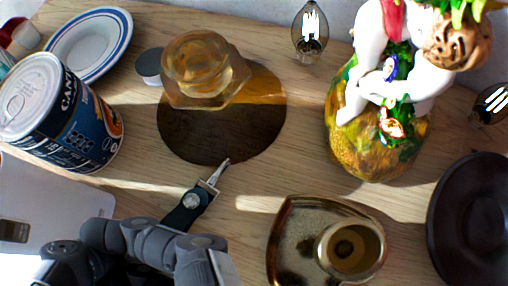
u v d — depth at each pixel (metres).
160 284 0.146
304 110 0.294
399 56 0.174
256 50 0.323
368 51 0.175
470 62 0.105
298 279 0.241
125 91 0.326
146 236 0.143
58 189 0.201
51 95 0.203
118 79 0.333
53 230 0.197
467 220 0.233
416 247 0.239
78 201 0.226
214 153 0.285
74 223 0.223
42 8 0.418
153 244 0.138
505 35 0.199
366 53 0.177
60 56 0.346
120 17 0.344
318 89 0.299
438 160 0.261
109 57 0.323
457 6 0.082
